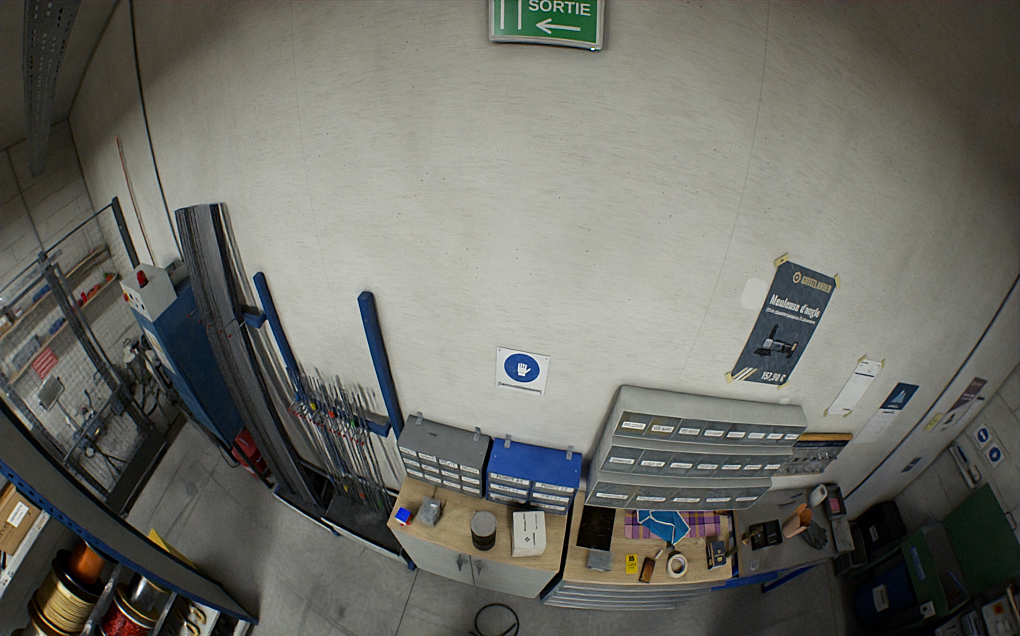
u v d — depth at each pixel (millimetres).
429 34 607
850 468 945
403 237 931
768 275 679
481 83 655
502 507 1352
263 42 650
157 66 706
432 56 637
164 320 1148
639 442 990
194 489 1850
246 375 1427
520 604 1624
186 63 698
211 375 1527
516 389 1144
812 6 279
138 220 1336
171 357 1207
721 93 504
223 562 1482
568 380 1066
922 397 557
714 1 392
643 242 760
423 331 1110
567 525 1400
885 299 515
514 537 1126
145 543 795
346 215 937
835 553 748
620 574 1095
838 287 589
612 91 592
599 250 806
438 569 1593
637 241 763
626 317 886
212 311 1305
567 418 1169
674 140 605
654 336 893
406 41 624
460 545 1211
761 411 867
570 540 1250
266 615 1302
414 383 1278
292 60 681
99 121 963
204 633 807
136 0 491
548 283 896
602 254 809
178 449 2090
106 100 847
